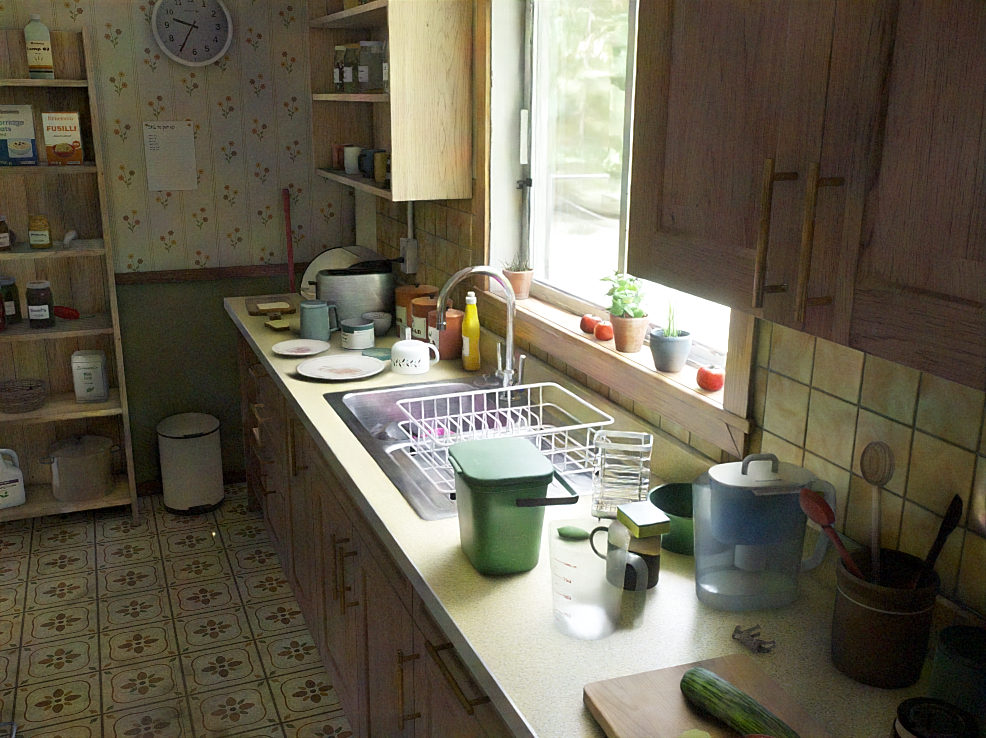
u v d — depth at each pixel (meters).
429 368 2.796
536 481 1.549
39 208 3.693
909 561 1.346
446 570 1.608
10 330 3.573
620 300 2.125
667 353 1.985
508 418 2.074
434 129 2.783
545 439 2.161
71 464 3.730
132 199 3.826
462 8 2.724
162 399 4.074
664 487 1.787
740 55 1.146
